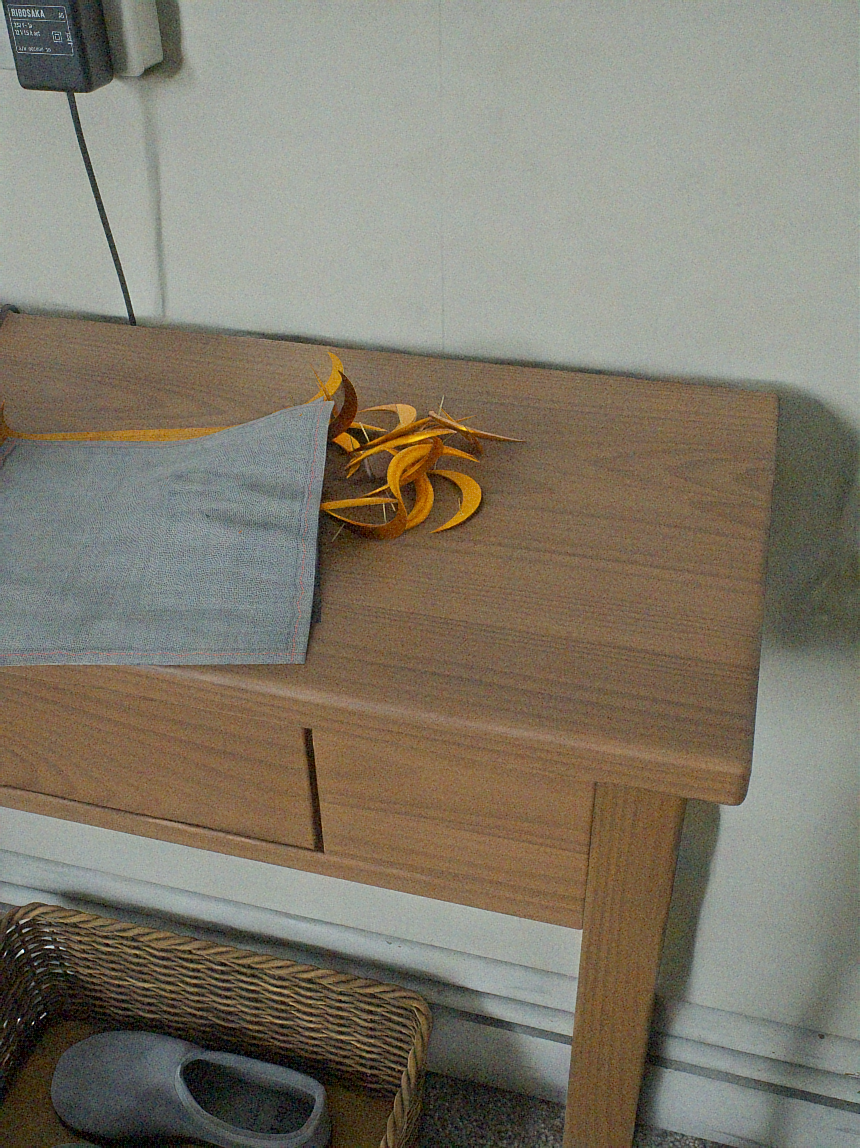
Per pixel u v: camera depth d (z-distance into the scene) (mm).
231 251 707
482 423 611
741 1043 987
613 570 502
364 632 469
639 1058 542
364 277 693
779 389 664
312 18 616
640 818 452
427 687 442
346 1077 1129
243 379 658
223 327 739
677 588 490
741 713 427
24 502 548
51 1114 1095
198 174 684
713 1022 991
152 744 517
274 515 508
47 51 597
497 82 610
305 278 704
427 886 522
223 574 488
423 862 513
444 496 553
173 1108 1037
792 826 851
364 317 709
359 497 541
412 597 488
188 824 547
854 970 921
